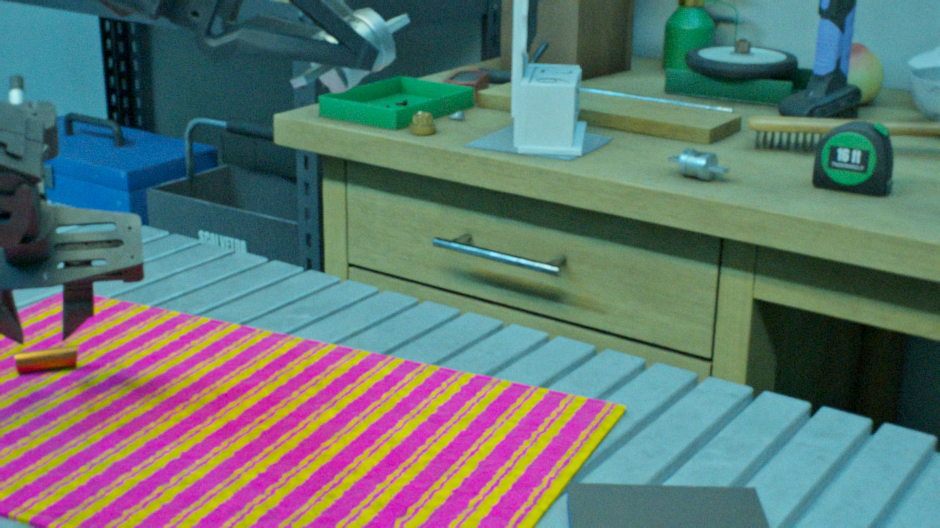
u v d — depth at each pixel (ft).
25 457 2.816
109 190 6.859
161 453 2.840
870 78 5.317
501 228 4.785
